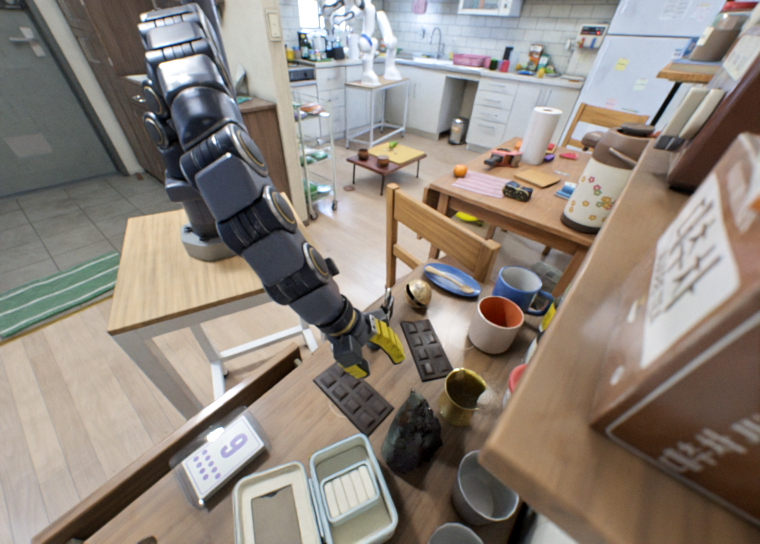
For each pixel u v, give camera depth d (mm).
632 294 136
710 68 898
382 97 4012
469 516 347
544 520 325
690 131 237
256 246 244
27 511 992
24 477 1060
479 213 1256
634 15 2360
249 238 243
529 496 97
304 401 475
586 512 85
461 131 3905
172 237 781
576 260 1081
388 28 3346
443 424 456
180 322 613
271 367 531
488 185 1296
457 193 1232
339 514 335
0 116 2306
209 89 249
